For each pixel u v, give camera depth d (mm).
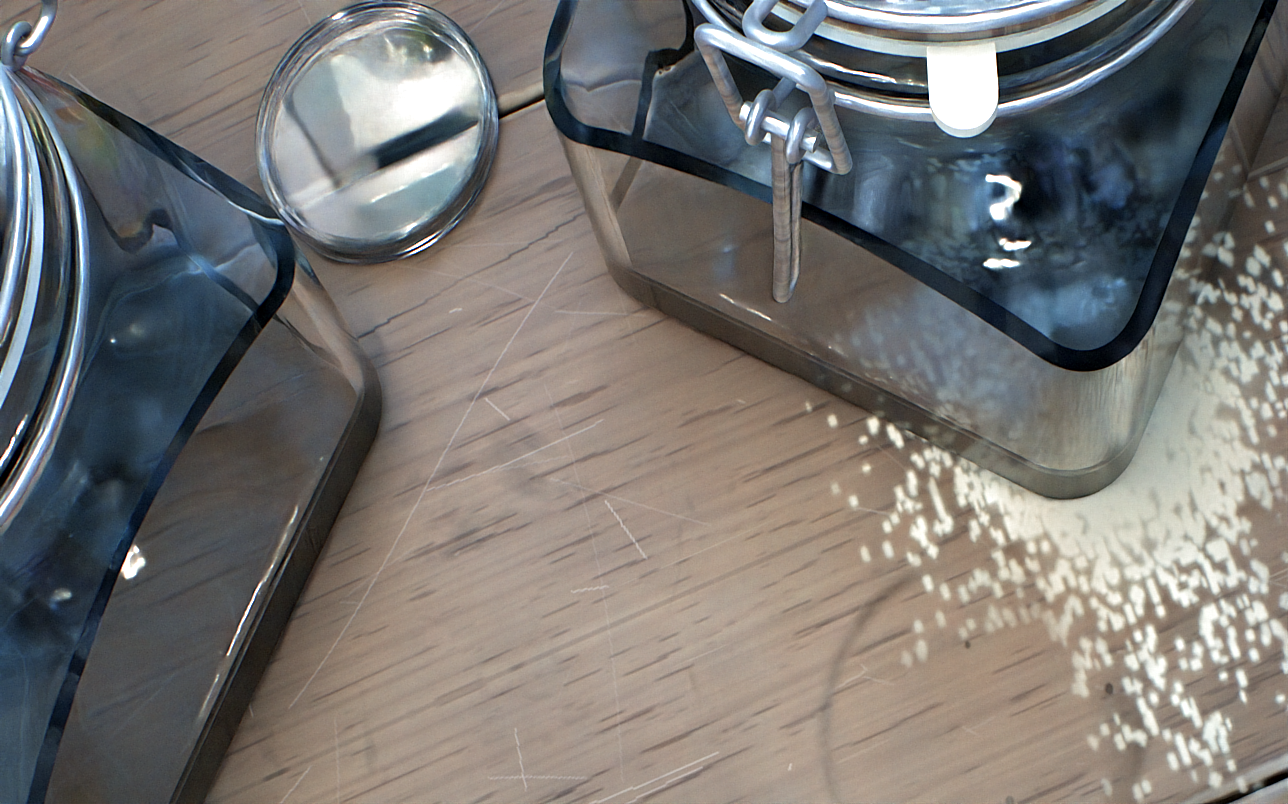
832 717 406
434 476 418
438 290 424
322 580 417
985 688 405
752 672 408
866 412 414
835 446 414
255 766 412
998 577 408
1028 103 317
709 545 412
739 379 417
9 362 306
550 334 421
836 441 414
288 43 435
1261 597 404
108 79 438
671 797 405
